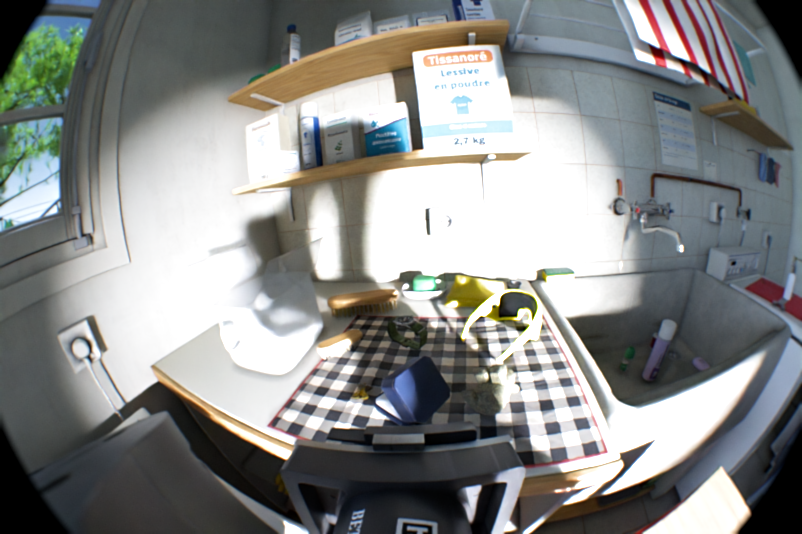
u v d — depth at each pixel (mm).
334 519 79
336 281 856
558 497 210
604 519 333
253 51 616
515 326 461
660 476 300
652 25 107
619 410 201
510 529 297
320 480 67
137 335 326
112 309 272
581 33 439
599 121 517
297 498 67
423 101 499
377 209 752
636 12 108
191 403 291
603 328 635
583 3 386
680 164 448
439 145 521
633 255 588
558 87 524
